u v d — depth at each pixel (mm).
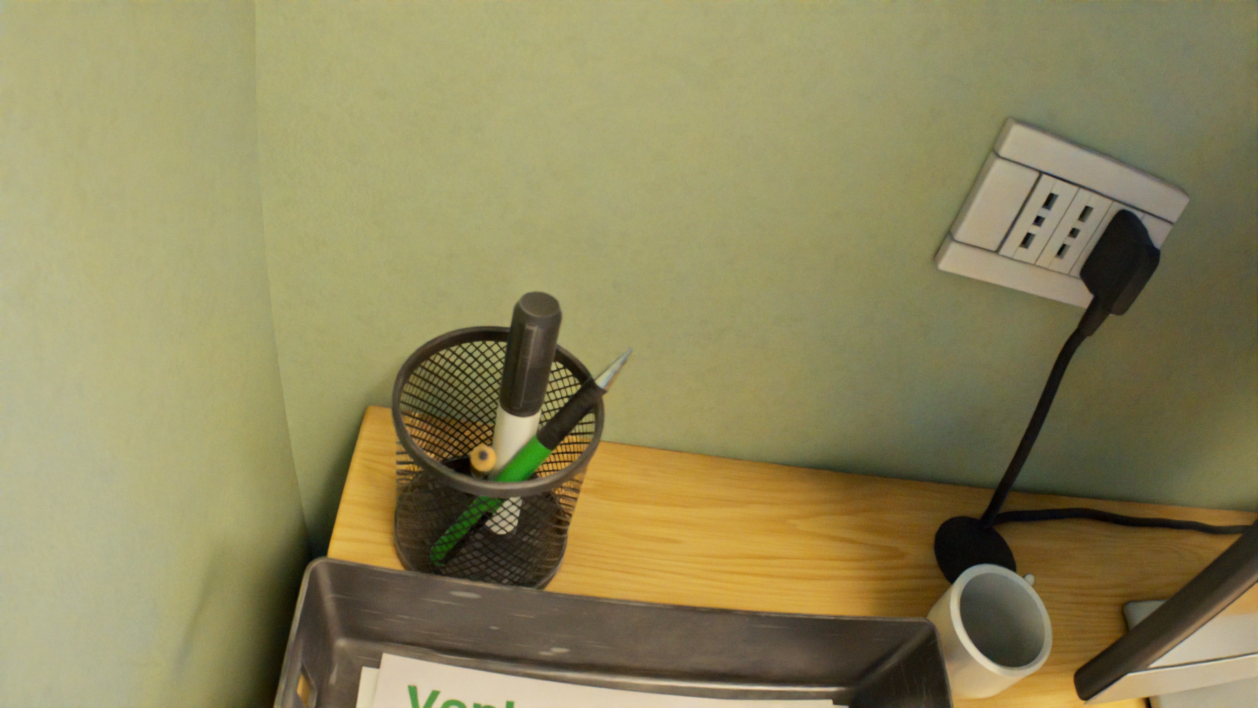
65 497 176
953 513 436
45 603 164
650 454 421
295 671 241
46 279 155
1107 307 306
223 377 305
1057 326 367
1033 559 422
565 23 266
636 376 394
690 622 292
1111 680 243
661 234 333
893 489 440
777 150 303
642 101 289
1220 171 292
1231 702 349
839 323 368
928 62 271
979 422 421
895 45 267
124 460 215
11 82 122
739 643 305
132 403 217
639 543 379
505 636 300
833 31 265
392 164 307
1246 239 318
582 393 296
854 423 420
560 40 270
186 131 223
